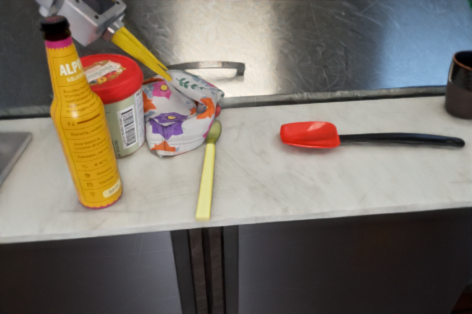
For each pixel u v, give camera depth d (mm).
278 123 672
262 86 716
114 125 561
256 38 759
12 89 687
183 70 691
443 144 613
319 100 728
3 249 753
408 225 835
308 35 768
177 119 621
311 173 575
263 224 788
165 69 659
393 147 623
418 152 613
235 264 861
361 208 524
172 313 932
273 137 642
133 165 587
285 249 840
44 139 635
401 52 763
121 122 564
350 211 524
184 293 909
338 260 880
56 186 553
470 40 785
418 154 610
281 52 749
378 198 538
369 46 765
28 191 545
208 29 762
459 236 876
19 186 552
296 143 615
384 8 806
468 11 817
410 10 808
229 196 539
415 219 826
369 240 851
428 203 532
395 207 528
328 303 977
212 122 619
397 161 597
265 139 638
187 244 842
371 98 738
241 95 706
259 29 768
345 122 675
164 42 744
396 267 918
